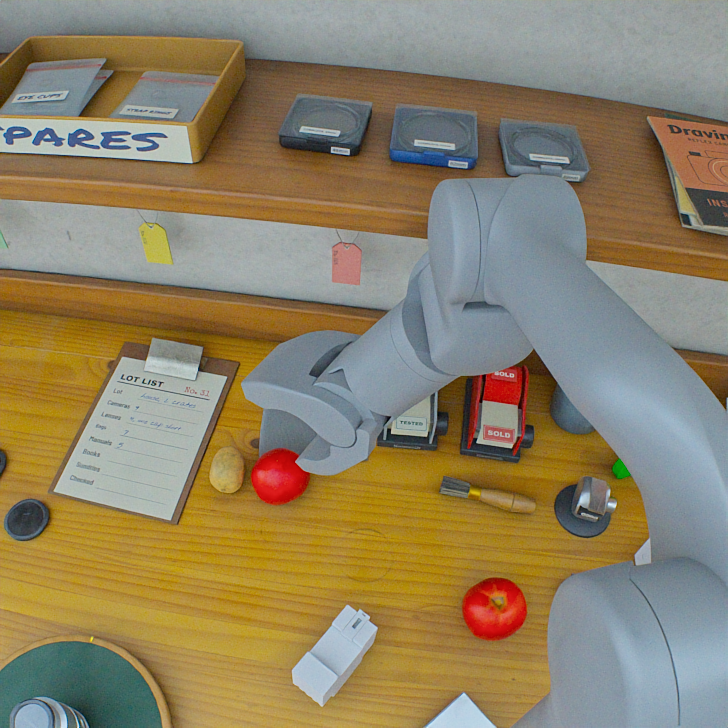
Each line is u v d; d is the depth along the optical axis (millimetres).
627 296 761
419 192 462
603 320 227
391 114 527
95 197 468
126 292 831
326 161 481
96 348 857
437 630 653
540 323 254
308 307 824
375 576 686
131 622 640
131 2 547
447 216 318
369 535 715
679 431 190
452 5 524
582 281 252
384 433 766
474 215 312
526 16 523
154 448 763
